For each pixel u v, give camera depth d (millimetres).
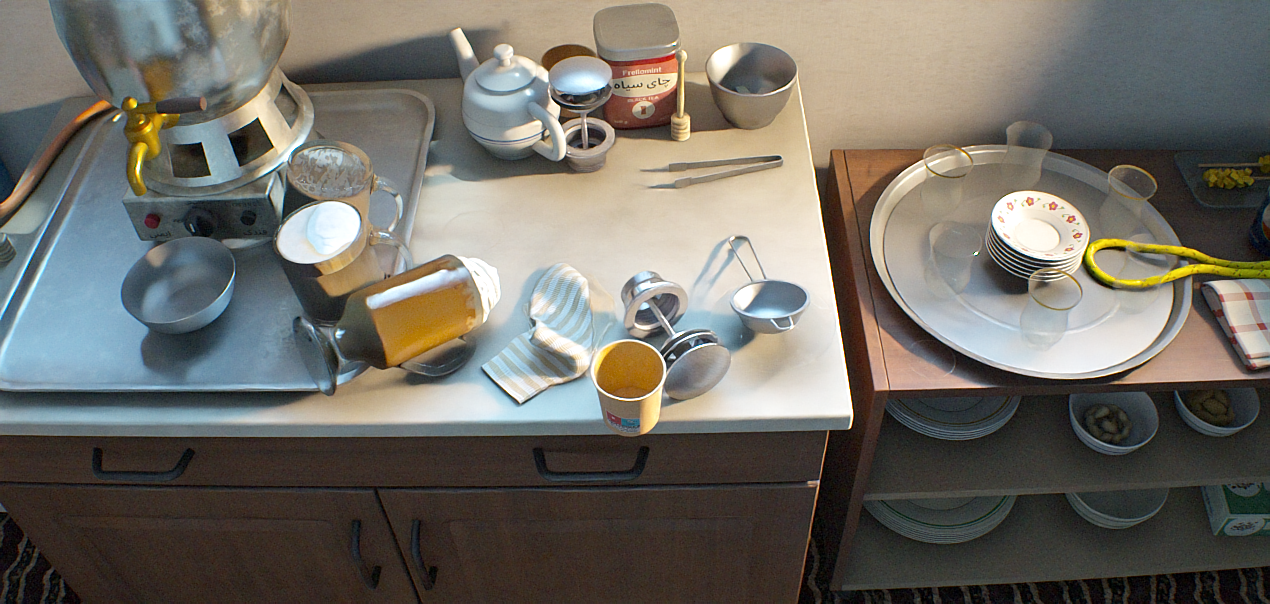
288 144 1057
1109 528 1441
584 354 958
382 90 1223
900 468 1278
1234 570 1480
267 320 1006
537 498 1070
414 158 1160
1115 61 1272
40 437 998
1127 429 1271
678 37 1124
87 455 1020
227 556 1163
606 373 918
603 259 1056
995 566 1409
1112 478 1258
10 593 1485
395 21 1229
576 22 1235
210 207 1027
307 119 1087
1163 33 1240
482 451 1010
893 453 1292
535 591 1216
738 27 1242
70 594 1486
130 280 990
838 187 1301
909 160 1333
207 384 937
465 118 1125
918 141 1367
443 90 1248
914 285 1185
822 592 1485
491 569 1178
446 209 1109
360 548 1145
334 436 942
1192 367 1103
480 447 1006
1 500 1086
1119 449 1231
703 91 1236
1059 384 1093
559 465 1028
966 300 1168
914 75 1291
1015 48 1261
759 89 1217
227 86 945
